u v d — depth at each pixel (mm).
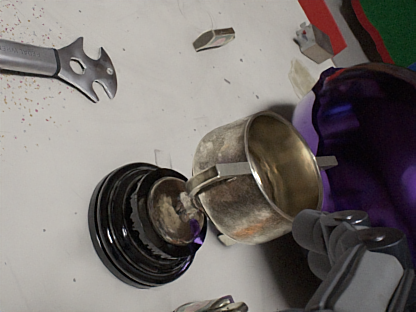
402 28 2320
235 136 264
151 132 427
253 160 329
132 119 419
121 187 345
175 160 430
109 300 324
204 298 379
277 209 246
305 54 722
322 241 122
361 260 90
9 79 353
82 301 310
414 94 408
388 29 2368
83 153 367
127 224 328
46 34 398
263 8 705
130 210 327
